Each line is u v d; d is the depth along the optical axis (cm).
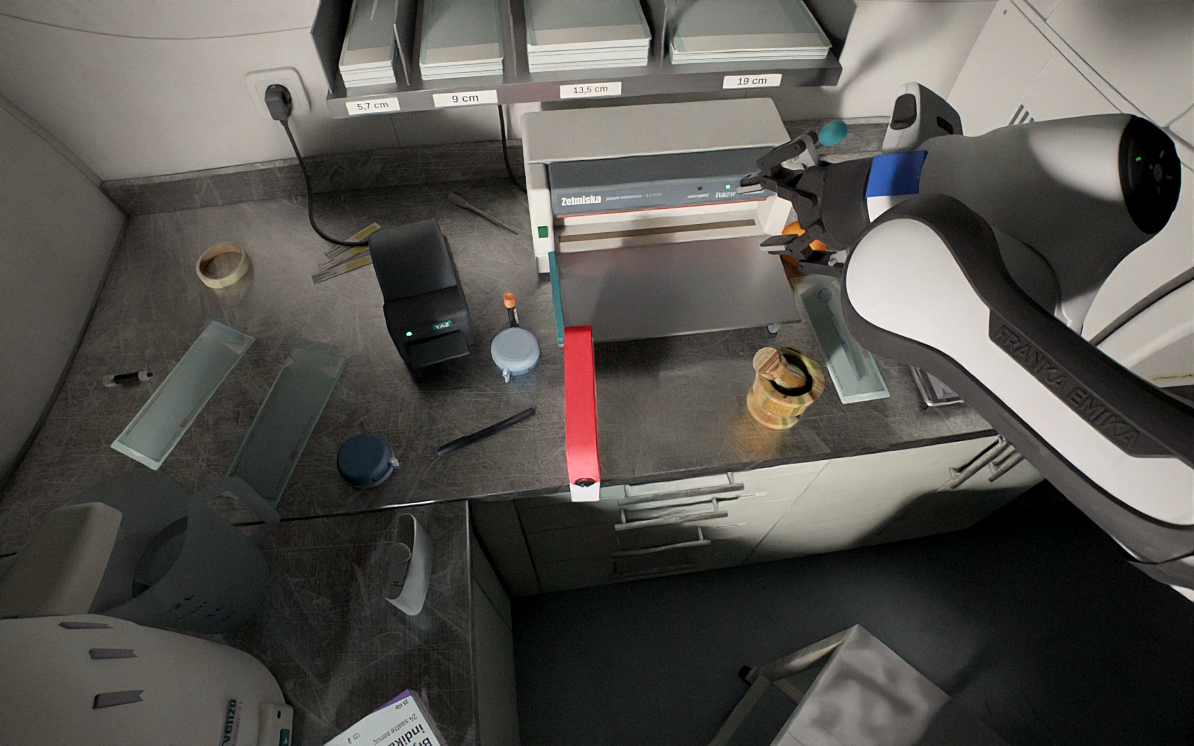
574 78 69.7
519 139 107.4
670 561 141.4
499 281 99.9
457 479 82.2
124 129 93.7
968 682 150.6
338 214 106.5
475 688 70.4
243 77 89.8
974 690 149.6
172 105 91.5
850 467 102.1
